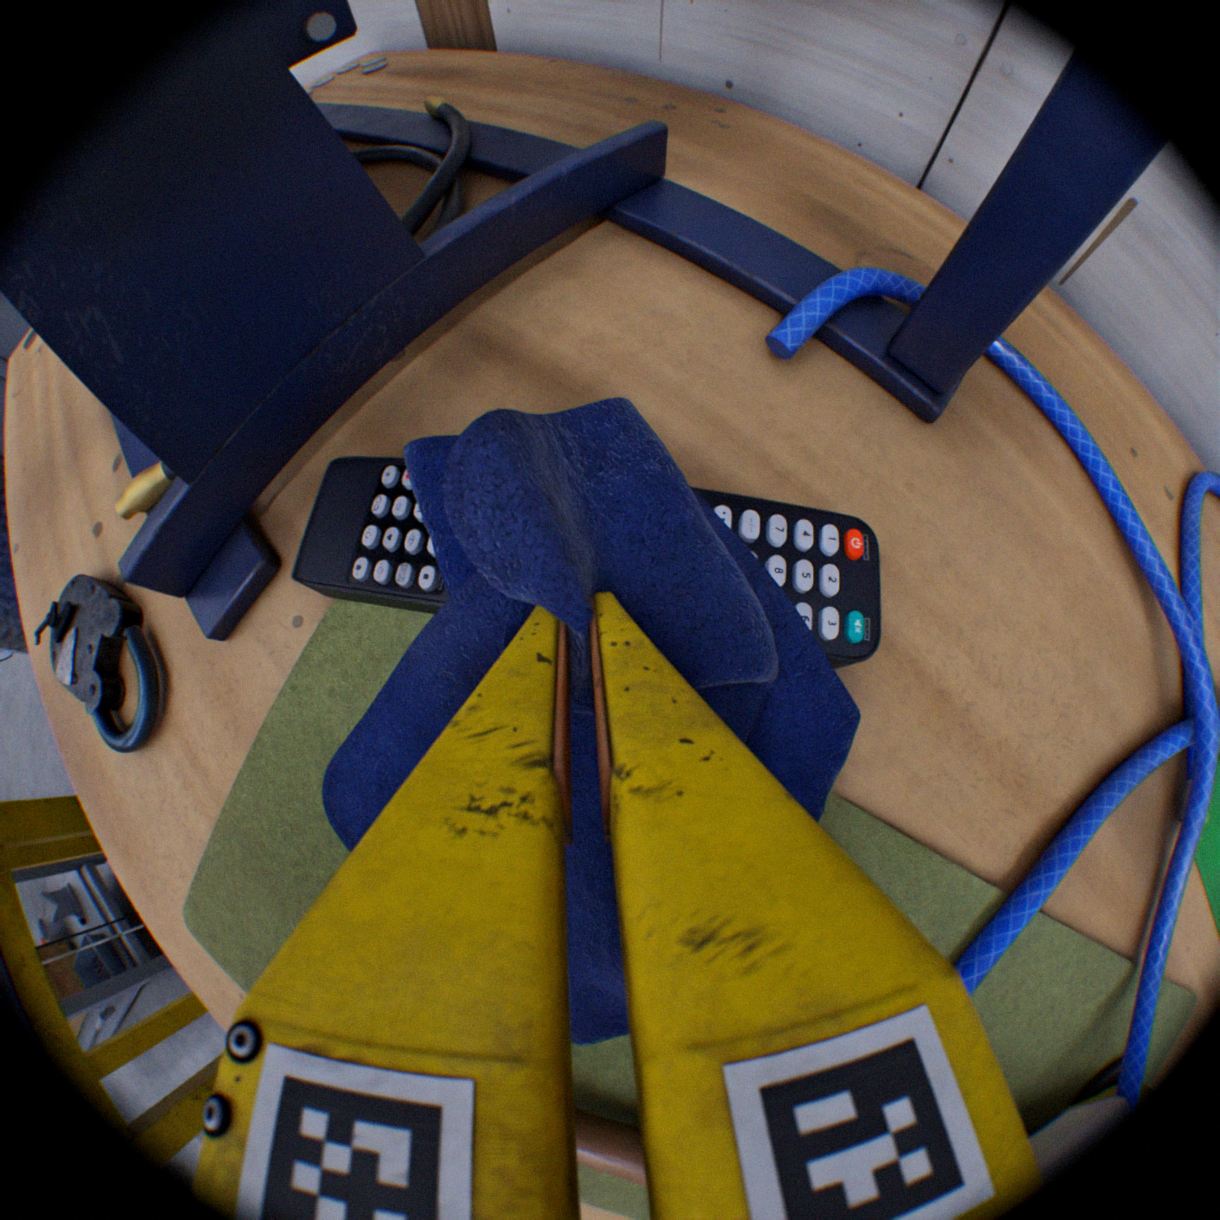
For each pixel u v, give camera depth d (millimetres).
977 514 159
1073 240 70
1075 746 138
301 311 115
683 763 54
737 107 230
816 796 127
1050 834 132
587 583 96
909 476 163
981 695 145
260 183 73
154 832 138
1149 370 174
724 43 195
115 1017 659
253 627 156
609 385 172
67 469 182
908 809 138
